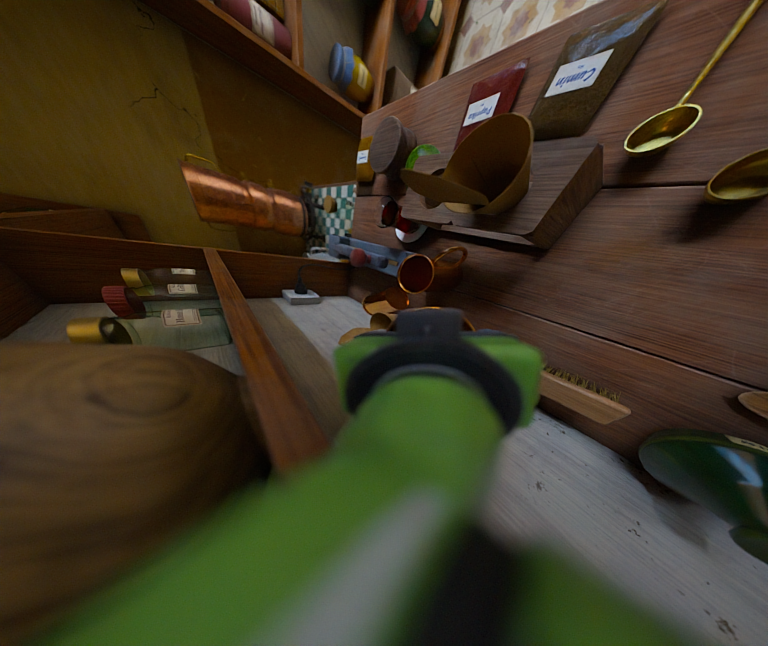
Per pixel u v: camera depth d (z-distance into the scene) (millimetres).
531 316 297
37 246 290
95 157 640
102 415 58
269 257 482
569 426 299
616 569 155
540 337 296
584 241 232
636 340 225
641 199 195
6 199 592
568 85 196
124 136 646
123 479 53
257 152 842
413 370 81
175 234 857
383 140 347
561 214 199
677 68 163
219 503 70
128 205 738
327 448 75
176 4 519
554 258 257
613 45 173
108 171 669
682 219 182
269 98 768
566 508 190
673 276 194
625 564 159
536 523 174
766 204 153
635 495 216
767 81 141
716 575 164
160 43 585
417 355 65
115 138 639
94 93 577
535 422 292
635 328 223
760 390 180
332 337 412
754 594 157
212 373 103
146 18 553
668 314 203
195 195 645
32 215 366
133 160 683
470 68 264
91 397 60
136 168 697
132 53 572
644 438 244
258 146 833
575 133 208
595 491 211
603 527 181
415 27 800
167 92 640
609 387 254
